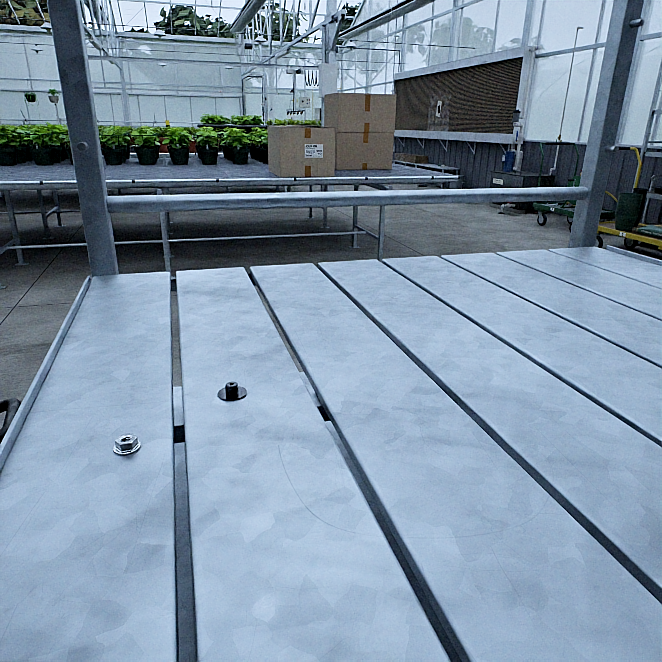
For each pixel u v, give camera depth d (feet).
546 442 1.246
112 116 48.409
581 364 1.662
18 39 44.170
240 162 17.439
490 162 29.510
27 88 45.574
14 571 0.866
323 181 13.739
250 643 0.753
